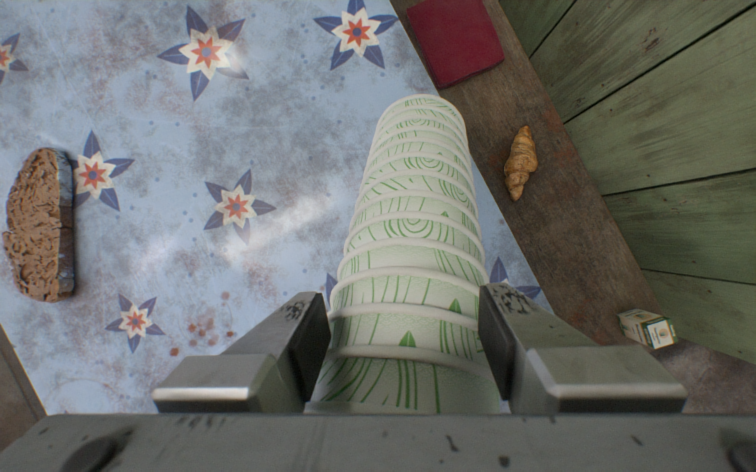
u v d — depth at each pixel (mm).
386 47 315
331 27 316
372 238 127
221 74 319
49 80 323
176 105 320
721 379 1034
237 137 319
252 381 57
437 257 113
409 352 85
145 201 321
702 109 430
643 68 478
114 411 322
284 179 318
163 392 57
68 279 316
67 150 323
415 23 609
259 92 318
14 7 323
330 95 316
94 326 323
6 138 324
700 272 557
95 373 323
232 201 319
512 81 620
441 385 82
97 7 321
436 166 154
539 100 619
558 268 620
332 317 108
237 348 72
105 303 322
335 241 317
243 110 318
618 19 477
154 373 321
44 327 324
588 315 619
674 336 541
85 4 322
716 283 539
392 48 315
